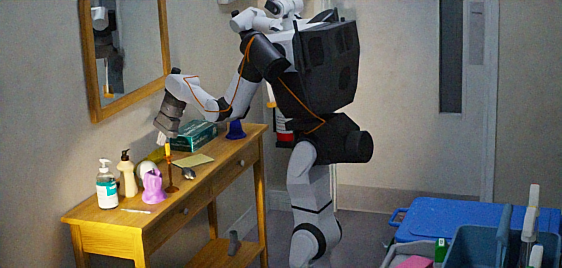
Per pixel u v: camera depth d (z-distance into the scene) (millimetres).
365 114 4546
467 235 2118
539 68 4049
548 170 4196
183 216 3077
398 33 4334
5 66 2523
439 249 2091
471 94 4296
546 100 4087
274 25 3167
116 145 3205
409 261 2109
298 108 2763
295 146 2837
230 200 4321
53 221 2831
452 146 4424
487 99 4181
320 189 2926
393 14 4311
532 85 4089
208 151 3455
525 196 4285
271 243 4402
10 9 2521
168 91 2976
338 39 2674
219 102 2729
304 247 2925
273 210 4831
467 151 4402
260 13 3328
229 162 3454
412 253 2219
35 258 2739
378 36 4378
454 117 4365
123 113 3239
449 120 4385
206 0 3876
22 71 2608
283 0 2772
